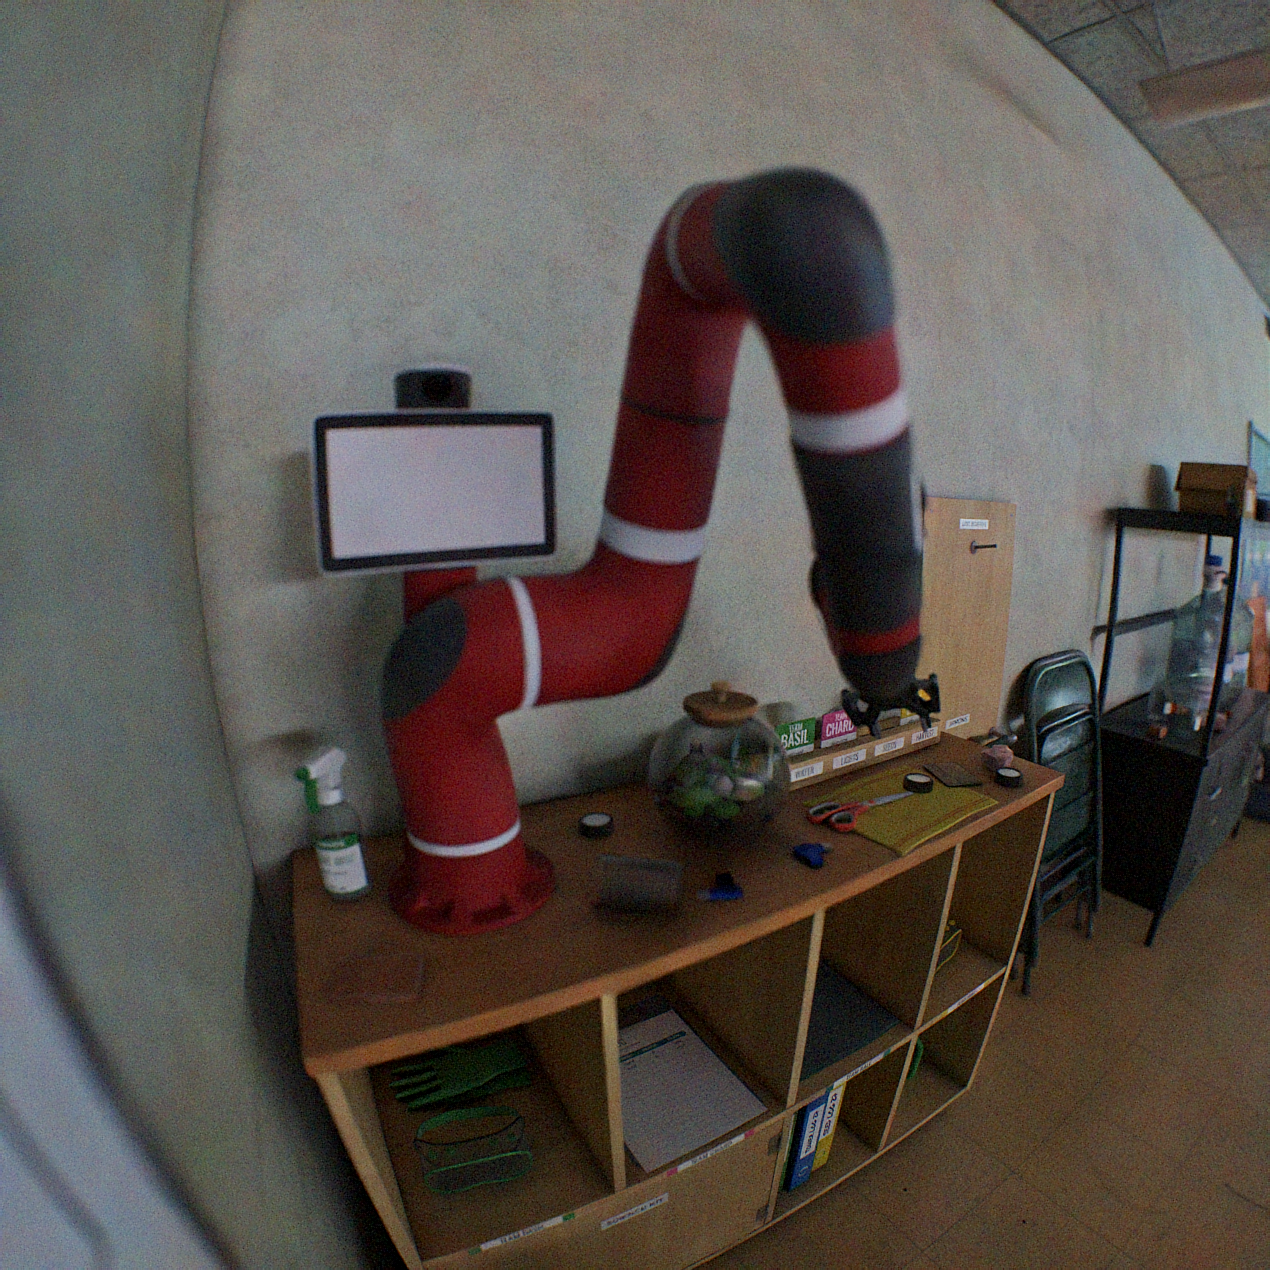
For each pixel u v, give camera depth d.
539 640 0.594
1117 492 1.786
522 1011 0.567
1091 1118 1.135
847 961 1.140
